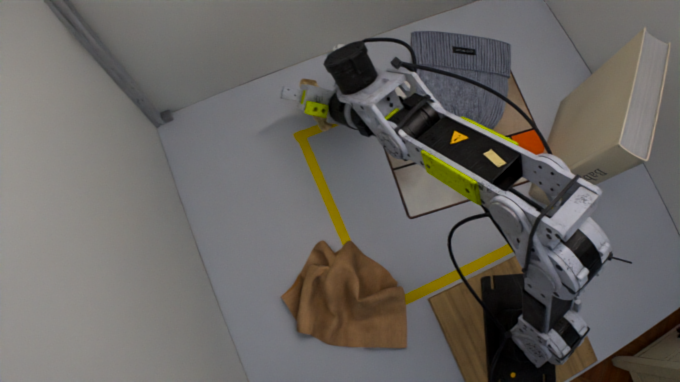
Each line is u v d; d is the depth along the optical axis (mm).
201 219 811
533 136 860
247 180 831
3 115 301
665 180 806
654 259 799
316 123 861
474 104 853
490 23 928
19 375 213
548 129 866
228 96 874
